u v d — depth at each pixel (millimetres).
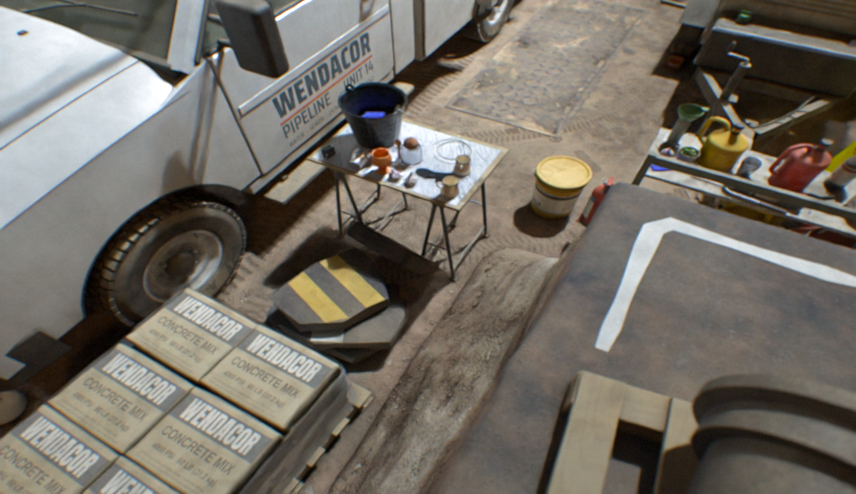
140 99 1916
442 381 2152
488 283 2665
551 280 1720
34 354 1974
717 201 3334
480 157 2458
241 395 1901
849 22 3171
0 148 1712
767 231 1489
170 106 1976
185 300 2164
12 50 1950
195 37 1973
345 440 2355
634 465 1076
